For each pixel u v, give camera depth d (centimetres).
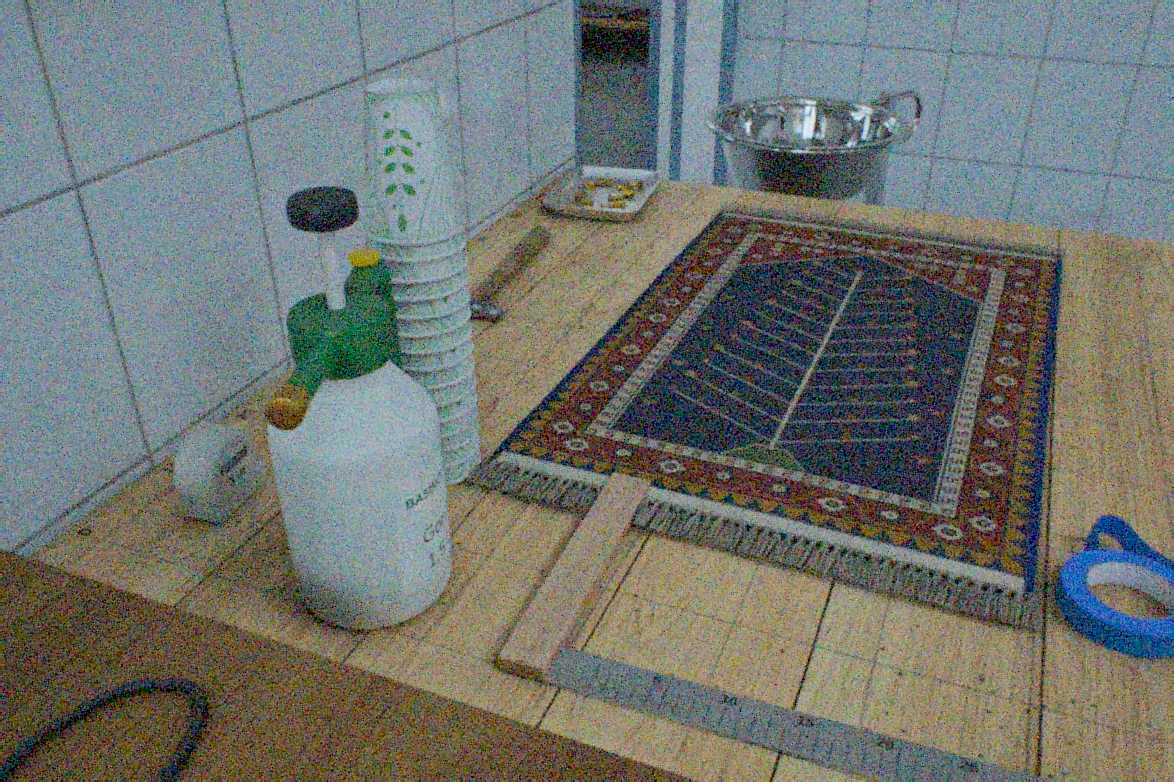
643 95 507.1
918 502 83.5
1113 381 102.7
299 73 99.3
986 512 82.2
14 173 72.6
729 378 101.9
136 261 84.7
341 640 71.5
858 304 116.8
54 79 74.2
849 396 98.6
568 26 155.2
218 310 95.1
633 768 52.1
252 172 95.8
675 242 136.6
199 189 89.8
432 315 79.3
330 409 64.7
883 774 60.9
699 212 146.7
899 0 234.9
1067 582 73.2
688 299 118.4
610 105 490.5
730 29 243.4
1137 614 73.2
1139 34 219.6
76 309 80.0
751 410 96.5
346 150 108.8
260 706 55.9
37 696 56.7
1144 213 236.0
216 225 92.7
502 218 145.2
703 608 74.1
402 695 56.5
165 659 59.1
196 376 94.0
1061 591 73.3
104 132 79.2
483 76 133.5
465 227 136.9
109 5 77.4
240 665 58.6
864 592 75.5
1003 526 80.6
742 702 65.9
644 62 573.0
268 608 74.5
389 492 66.4
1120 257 130.8
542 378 104.2
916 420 94.6
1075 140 234.4
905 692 66.9
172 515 84.4
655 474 87.3
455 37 125.1
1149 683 67.4
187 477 81.0
